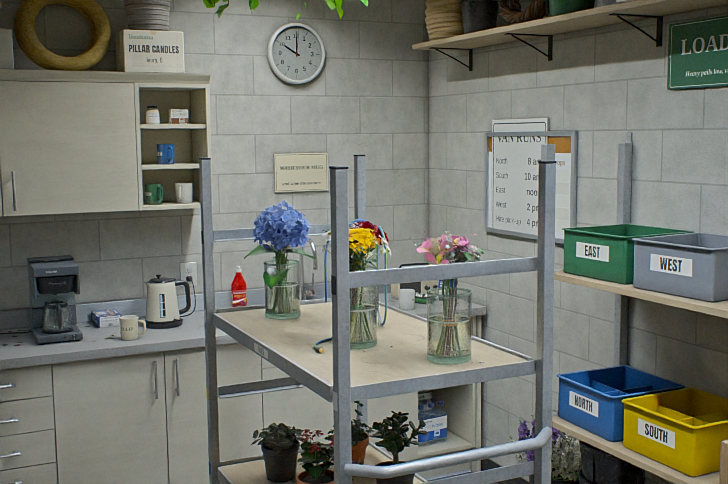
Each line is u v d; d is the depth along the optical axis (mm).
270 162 4618
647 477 3585
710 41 3143
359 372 2074
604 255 3179
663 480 3504
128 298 4372
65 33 4119
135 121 3998
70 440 3748
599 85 3701
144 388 3862
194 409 3970
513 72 4242
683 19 3268
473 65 4551
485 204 4493
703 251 2774
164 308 4106
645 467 2992
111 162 3966
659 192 3430
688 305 2774
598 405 3251
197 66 4401
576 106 3842
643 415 3046
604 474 3358
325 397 1961
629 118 3553
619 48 3580
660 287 2934
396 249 4994
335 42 4706
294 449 2701
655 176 3444
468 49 4539
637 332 3586
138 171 4021
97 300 4308
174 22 4330
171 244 4437
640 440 3067
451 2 4257
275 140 4617
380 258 4956
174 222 4432
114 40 4217
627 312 3623
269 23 4538
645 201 3501
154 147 4319
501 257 4428
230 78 4480
